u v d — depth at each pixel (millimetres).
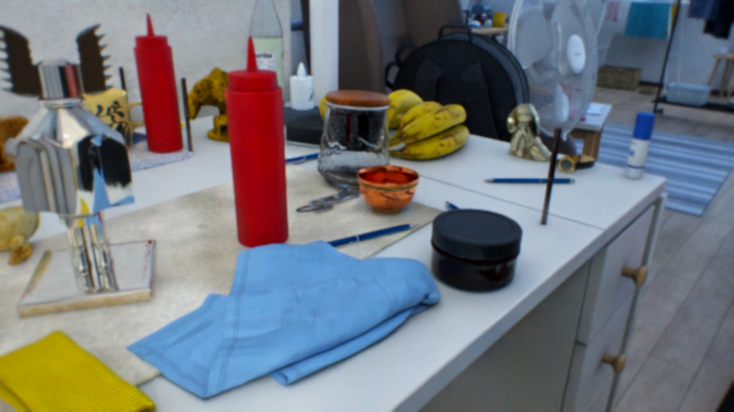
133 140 927
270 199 544
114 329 429
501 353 831
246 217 549
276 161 535
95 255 483
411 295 450
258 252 535
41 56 887
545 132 1519
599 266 690
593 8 6262
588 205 708
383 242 586
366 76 1338
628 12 5653
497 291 504
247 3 1148
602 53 6330
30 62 421
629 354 1613
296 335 407
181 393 371
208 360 401
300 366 389
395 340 432
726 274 2087
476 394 889
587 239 613
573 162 823
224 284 497
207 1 1079
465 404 912
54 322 436
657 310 1839
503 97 1294
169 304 464
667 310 1841
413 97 959
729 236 2413
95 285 463
